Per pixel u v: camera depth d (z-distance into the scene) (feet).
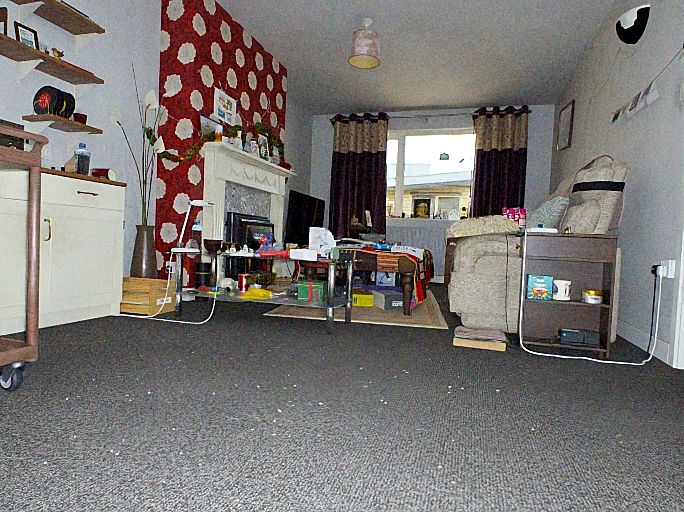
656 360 6.682
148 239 9.735
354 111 19.836
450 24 11.686
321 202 19.277
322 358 5.925
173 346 6.206
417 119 19.307
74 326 7.199
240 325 7.898
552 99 17.094
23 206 6.371
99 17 8.939
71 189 7.115
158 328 7.338
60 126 7.904
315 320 8.732
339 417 3.965
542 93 16.492
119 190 8.079
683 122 6.505
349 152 19.710
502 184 17.874
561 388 5.100
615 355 6.889
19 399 4.043
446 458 3.288
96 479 2.800
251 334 7.204
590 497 2.852
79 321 7.611
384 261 9.452
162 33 10.638
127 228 9.977
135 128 10.044
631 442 3.717
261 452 3.251
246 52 12.625
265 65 13.779
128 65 9.743
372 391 4.700
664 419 4.276
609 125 10.156
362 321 8.756
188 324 7.778
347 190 19.779
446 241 18.713
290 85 16.864
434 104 18.345
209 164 10.914
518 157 17.836
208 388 4.563
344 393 4.599
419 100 17.926
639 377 5.708
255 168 12.863
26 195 6.405
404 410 4.203
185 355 5.771
